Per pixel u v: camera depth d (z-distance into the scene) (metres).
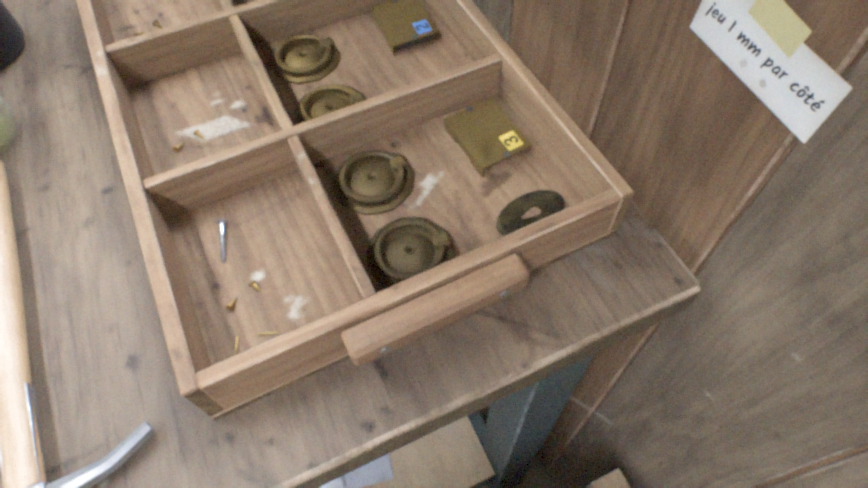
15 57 0.513
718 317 0.427
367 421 0.342
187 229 0.407
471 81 0.447
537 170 0.433
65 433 0.340
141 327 0.376
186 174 0.387
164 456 0.332
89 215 0.424
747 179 0.348
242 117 0.464
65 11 0.551
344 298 0.377
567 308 0.381
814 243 0.320
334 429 0.340
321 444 0.336
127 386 0.355
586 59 0.458
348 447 0.335
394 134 0.453
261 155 0.405
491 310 0.381
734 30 0.314
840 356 0.334
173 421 0.343
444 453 0.970
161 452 0.334
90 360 0.364
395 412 0.345
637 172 0.452
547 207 0.412
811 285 0.333
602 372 0.673
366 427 0.341
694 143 0.379
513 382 0.360
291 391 0.352
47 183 0.440
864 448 0.349
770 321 0.377
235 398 0.332
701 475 0.545
